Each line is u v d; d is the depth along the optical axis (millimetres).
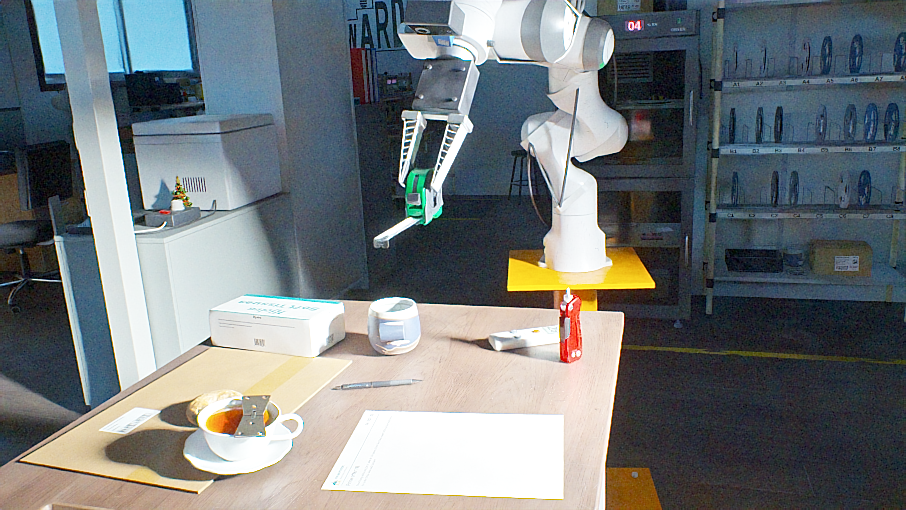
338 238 3842
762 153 3288
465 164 7077
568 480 890
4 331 3810
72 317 2655
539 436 997
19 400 2960
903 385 2708
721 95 3546
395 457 961
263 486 910
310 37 3488
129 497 900
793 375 2837
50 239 4282
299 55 3385
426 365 1254
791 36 3428
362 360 1290
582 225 1765
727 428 2461
